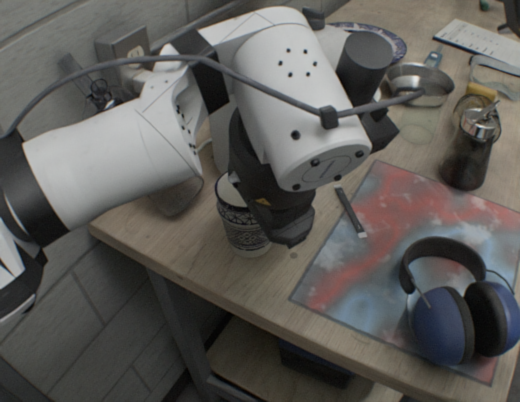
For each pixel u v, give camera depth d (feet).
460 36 3.676
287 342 3.316
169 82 0.868
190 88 0.957
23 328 2.031
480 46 3.540
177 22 2.325
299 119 0.825
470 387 1.455
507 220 2.060
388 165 2.365
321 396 3.510
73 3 1.653
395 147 2.487
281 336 1.754
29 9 1.462
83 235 2.273
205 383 3.684
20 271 0.848
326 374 3.428
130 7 1.967
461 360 1.377
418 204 2.148
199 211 2.129
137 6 2.005
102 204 0.895
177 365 3.977
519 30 0.998
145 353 3.340
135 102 0.879
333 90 0.859
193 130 1.040
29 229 0.825
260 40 0.891
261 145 0.931
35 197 0.816
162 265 1.912
